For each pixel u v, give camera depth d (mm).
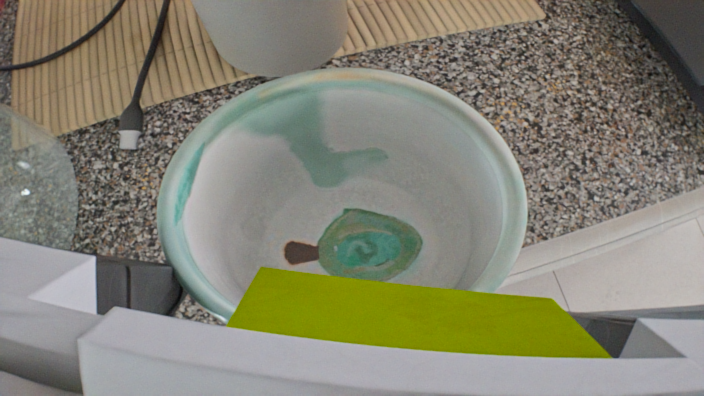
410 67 260
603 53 262
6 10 292
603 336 80
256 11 187
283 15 194
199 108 256
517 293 1089
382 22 265
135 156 249
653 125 247
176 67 260
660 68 259
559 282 1093
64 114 254
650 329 66
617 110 250
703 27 241
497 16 266
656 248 1107
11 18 289
